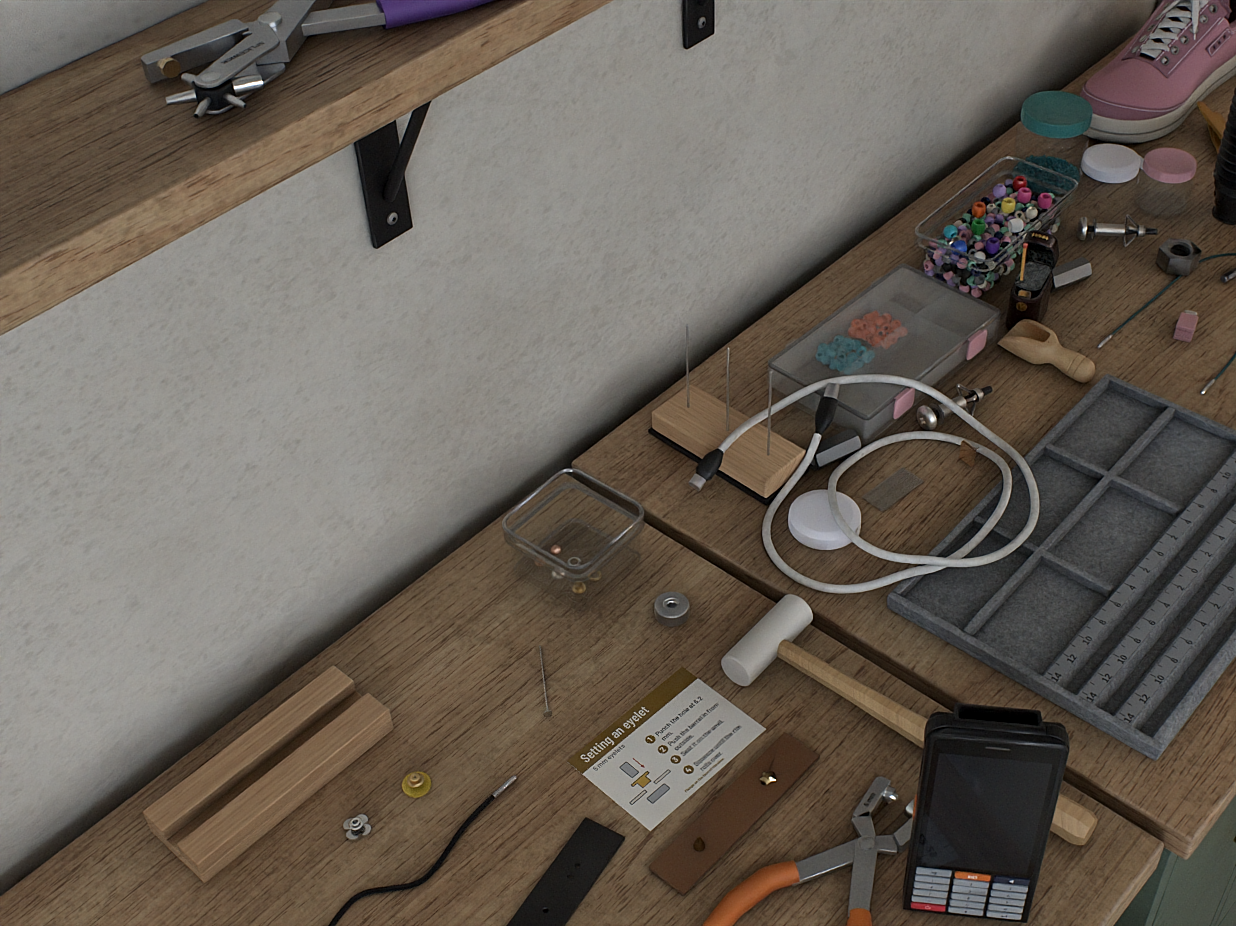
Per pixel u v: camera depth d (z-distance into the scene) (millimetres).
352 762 981
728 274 1267
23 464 819
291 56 719
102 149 674
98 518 875
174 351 862
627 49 1041
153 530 911
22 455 816
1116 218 1378
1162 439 1160
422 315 1005
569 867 915
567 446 1202
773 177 1252
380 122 722
